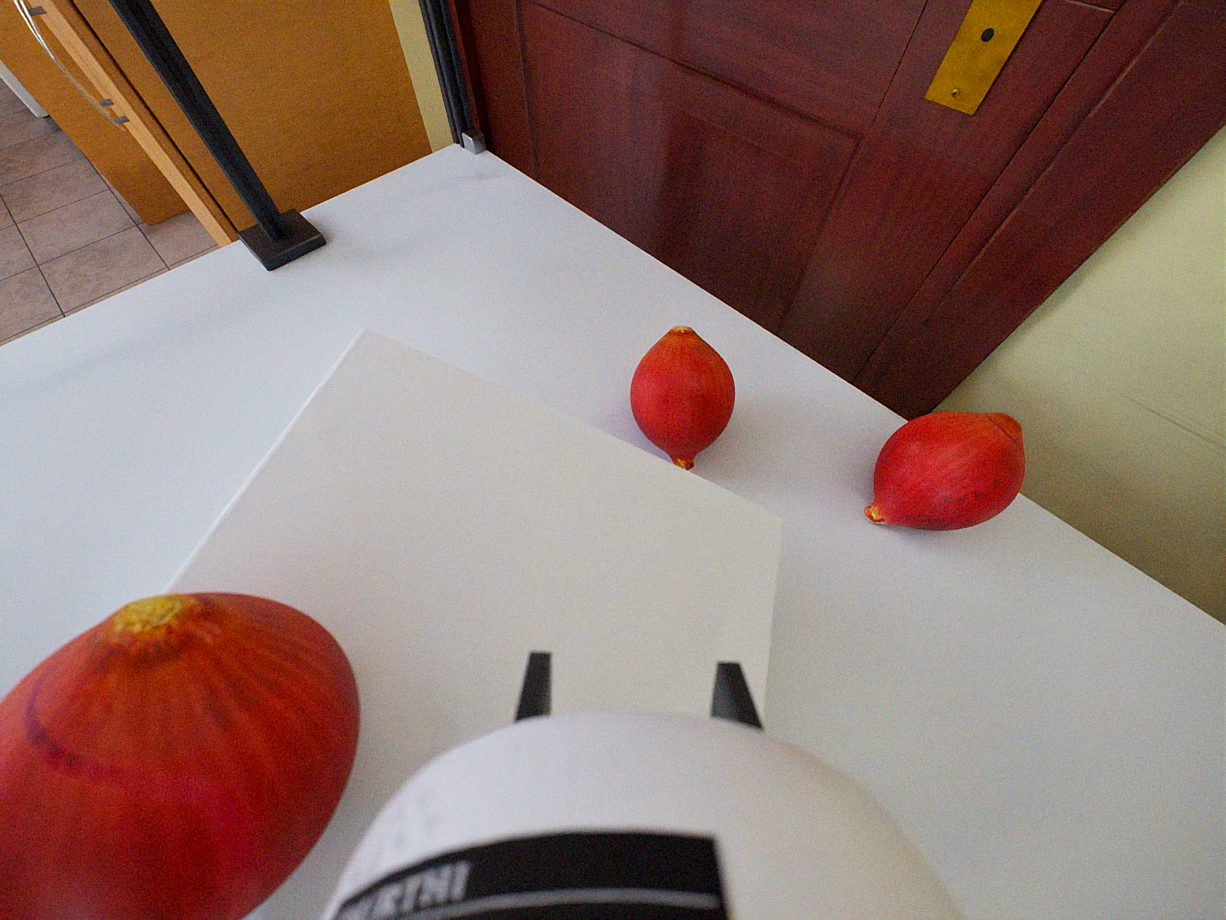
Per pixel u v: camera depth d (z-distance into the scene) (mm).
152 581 302
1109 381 387
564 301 429
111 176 1660
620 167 665
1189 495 393
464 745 62
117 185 1684
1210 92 265
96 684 84
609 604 190
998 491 264
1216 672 271
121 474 341
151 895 81
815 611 290
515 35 659
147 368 392
